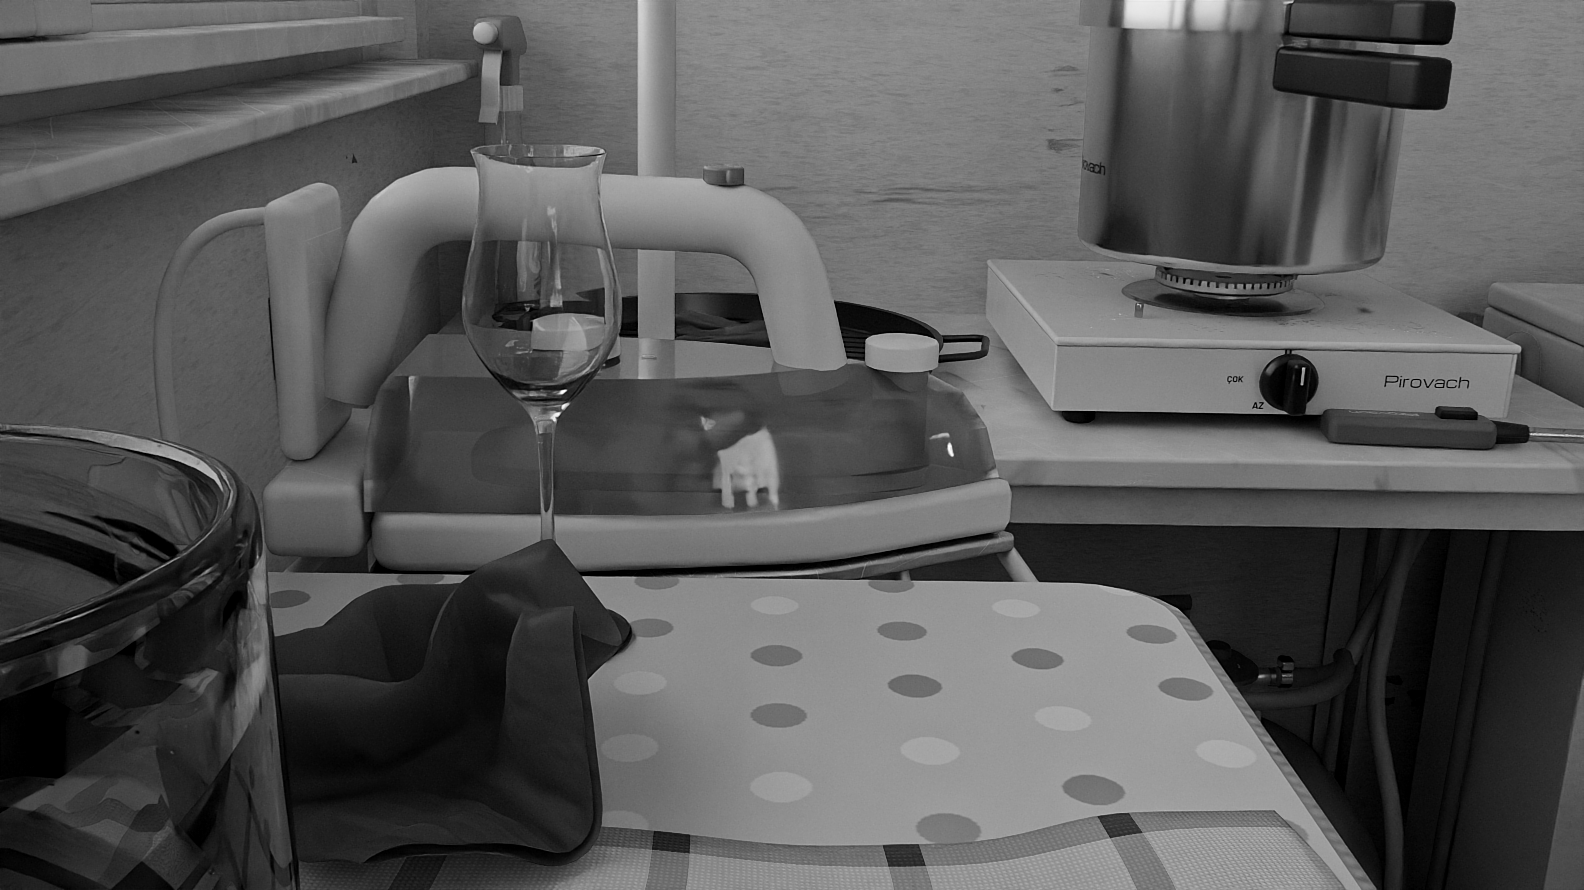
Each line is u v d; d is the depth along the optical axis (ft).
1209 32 3.306
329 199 1.878
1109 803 1.272
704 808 1.248
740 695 1.451
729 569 1.834
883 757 1.339
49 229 1.985
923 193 4.457
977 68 4.361
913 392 1.893
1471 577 4.414
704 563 1.821
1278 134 3.325
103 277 2.153
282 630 1.570
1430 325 3.515
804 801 1.263
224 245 2.649
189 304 2.487
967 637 1.595
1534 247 4.546
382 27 3.674
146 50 2.244
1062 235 4.502
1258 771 1.331
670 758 1.328
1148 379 3.331
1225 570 4.814
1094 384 3.331
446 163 4.399
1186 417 3.472
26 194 1.570
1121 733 1.394
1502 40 4.374
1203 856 1.179
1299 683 4.109
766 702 1.438
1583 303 4.046
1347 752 4.895
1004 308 3.987
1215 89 3.330
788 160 4.421
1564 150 4.467
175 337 2.428
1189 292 3.804
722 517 1.809
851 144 4.412
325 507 1.761
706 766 1.316
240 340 2.740
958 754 1.348
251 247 2.793
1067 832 1.205
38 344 1.959
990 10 4.317
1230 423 3.431
